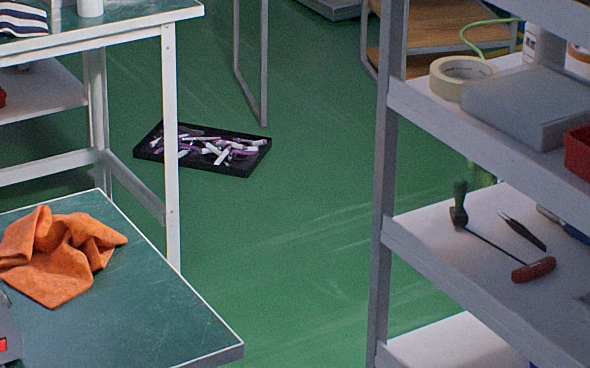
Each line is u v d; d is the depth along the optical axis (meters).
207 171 4.329
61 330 2.049
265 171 4.338
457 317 2.083
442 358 1.980
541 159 1.633
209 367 2.004
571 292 1.754
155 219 4.029
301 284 3.701
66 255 2.195
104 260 2.235
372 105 4.843
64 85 4.272
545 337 1.608
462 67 1.867
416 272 3.770
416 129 4.658
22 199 4.132
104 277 2.194
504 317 1.672
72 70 5.099
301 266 3.790
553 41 1.851
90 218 2.220
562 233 1.899
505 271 1.800
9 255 2.201
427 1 5.080
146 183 4.245
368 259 3.832
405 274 3.759
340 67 5.174
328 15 5.590
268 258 3.828
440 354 1.989
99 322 2.072
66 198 2.446
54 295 2.127
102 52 3.931
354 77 5.084
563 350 1.583
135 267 2.225
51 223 2.264
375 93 4.945
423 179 4.305
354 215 4.073
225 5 5.810
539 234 1.895
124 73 5.081
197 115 4.735
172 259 3.689
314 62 5.217
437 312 3.581
